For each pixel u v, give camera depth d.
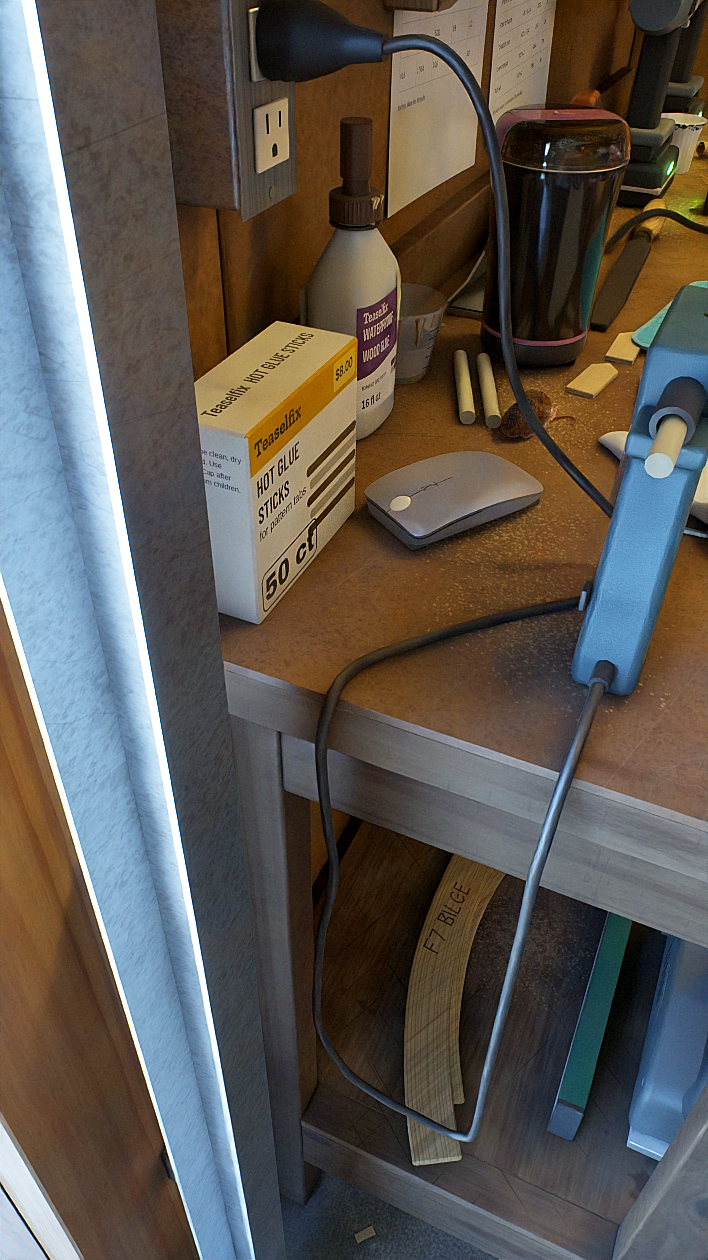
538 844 0.407
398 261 0.728
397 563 0.518
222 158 0.437
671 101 1.214
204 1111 0.620
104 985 0.566
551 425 0.645
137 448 0.242
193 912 0.368
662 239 0.956
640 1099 0.821
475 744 0.416
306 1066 0.827
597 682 0.423
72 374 0.272
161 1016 0.505
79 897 0.508
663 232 0.974
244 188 0.442
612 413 0.660
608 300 0.802
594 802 0.405
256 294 0.576
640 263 0.867
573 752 0.400
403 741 0.435
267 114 0.437
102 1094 0.609
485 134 0.406
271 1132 0.594
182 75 0.421
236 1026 0.462
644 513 0.409
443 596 0.496
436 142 0.780
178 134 0.439
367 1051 0.918
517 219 0.638
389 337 0.602
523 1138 0.858
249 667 0.452
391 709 0.432
